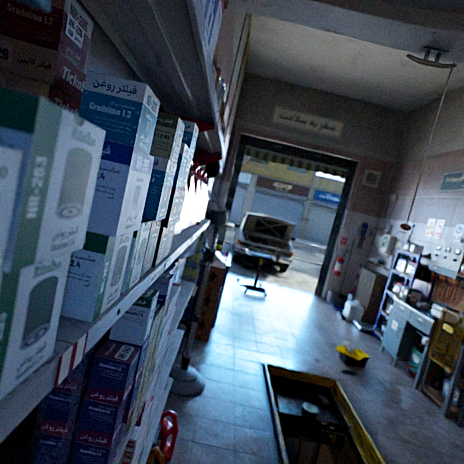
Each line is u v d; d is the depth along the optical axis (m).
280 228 9.459
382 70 5.583
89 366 0.710
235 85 5.134
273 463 2.330
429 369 4.208
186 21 0.614
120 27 0.704
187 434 2.415
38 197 0.213
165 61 0.800
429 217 5.537
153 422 2.002
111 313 0.450
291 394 3.549
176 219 0.820
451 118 5.563
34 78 0.400
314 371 3.902
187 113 1.308
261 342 4.361
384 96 6.622
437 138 5.834
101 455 0.696
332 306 7.069
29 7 0.413
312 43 5.260
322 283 7.678
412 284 5.010
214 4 0.684
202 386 3.000
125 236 0.450
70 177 0.247
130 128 0.401
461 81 5.363
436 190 5.514
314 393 3.677
